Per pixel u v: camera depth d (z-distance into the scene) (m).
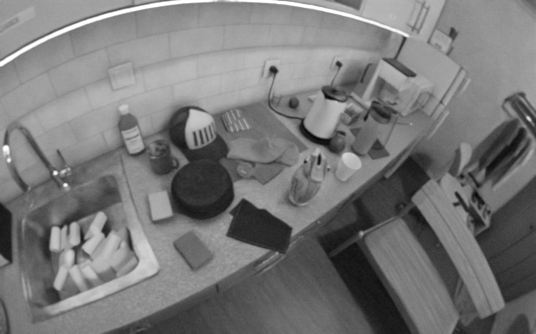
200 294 0.803
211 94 0.834
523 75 0.811
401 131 1.148
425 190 1.075
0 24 0.075
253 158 0.777
